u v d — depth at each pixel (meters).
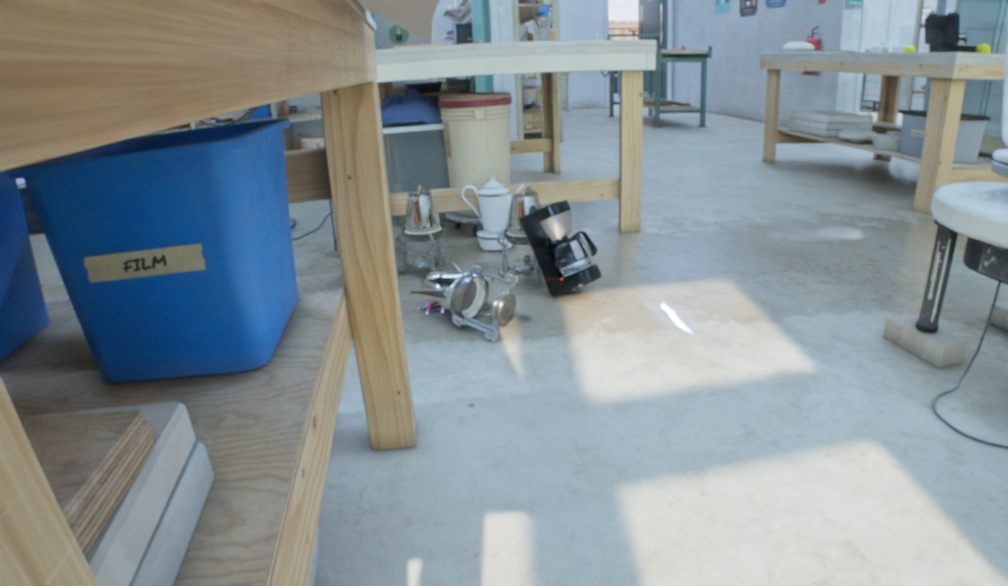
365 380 1.119
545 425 1.246
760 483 1.029
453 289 1.680
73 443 0.387
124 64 0.119
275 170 0.851
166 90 0.142
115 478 0.376
